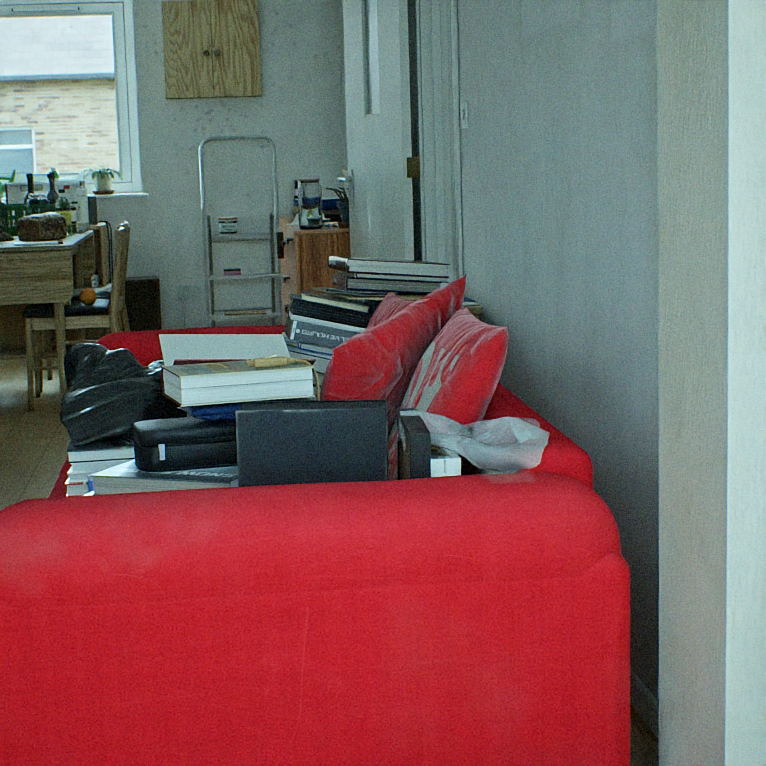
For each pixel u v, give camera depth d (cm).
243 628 210.9
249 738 213.3
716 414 195.2
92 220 878.4
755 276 188.6
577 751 218.9
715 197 191.7
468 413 257.7
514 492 218.0
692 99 199.0
